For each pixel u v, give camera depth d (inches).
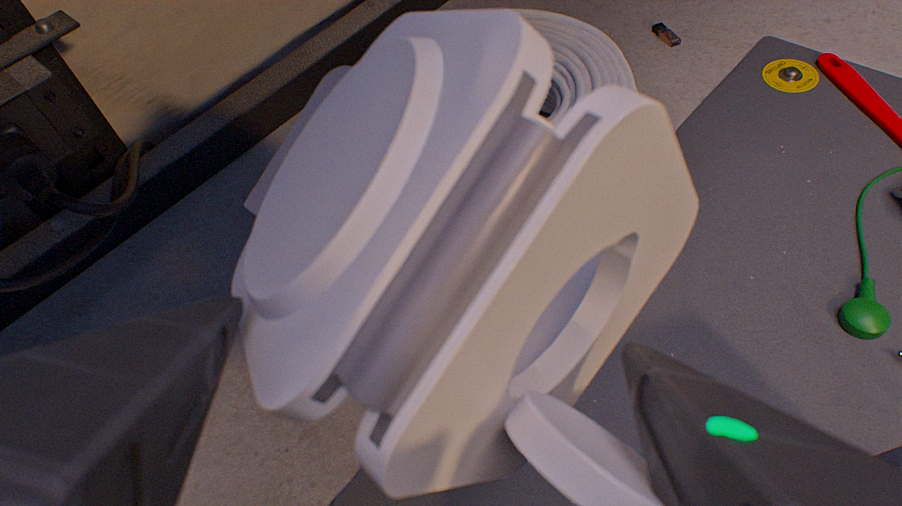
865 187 15.40
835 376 12.89
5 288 11.63
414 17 4.97
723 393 3.78
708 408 3.52
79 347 3.22
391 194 3.54
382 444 3.42
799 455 3.08
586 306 5.15
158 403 2.92
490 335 3.52
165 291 16.38
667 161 4.10
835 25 19.10
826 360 13.10
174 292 16.33
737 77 18.24
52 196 12.32
